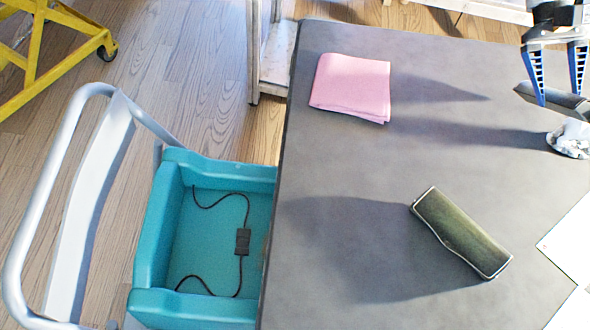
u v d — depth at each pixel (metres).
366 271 0.680
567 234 0.737
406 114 0.846
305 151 0.786
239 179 0.901
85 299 1.313
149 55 1.829
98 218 0.785
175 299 0.748
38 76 1.730
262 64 1.649
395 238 0.712
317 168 0.769
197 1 2.019
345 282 0.669
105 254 1.387
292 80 0.873
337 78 0.865
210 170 0.895
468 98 0.879
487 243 0.672
